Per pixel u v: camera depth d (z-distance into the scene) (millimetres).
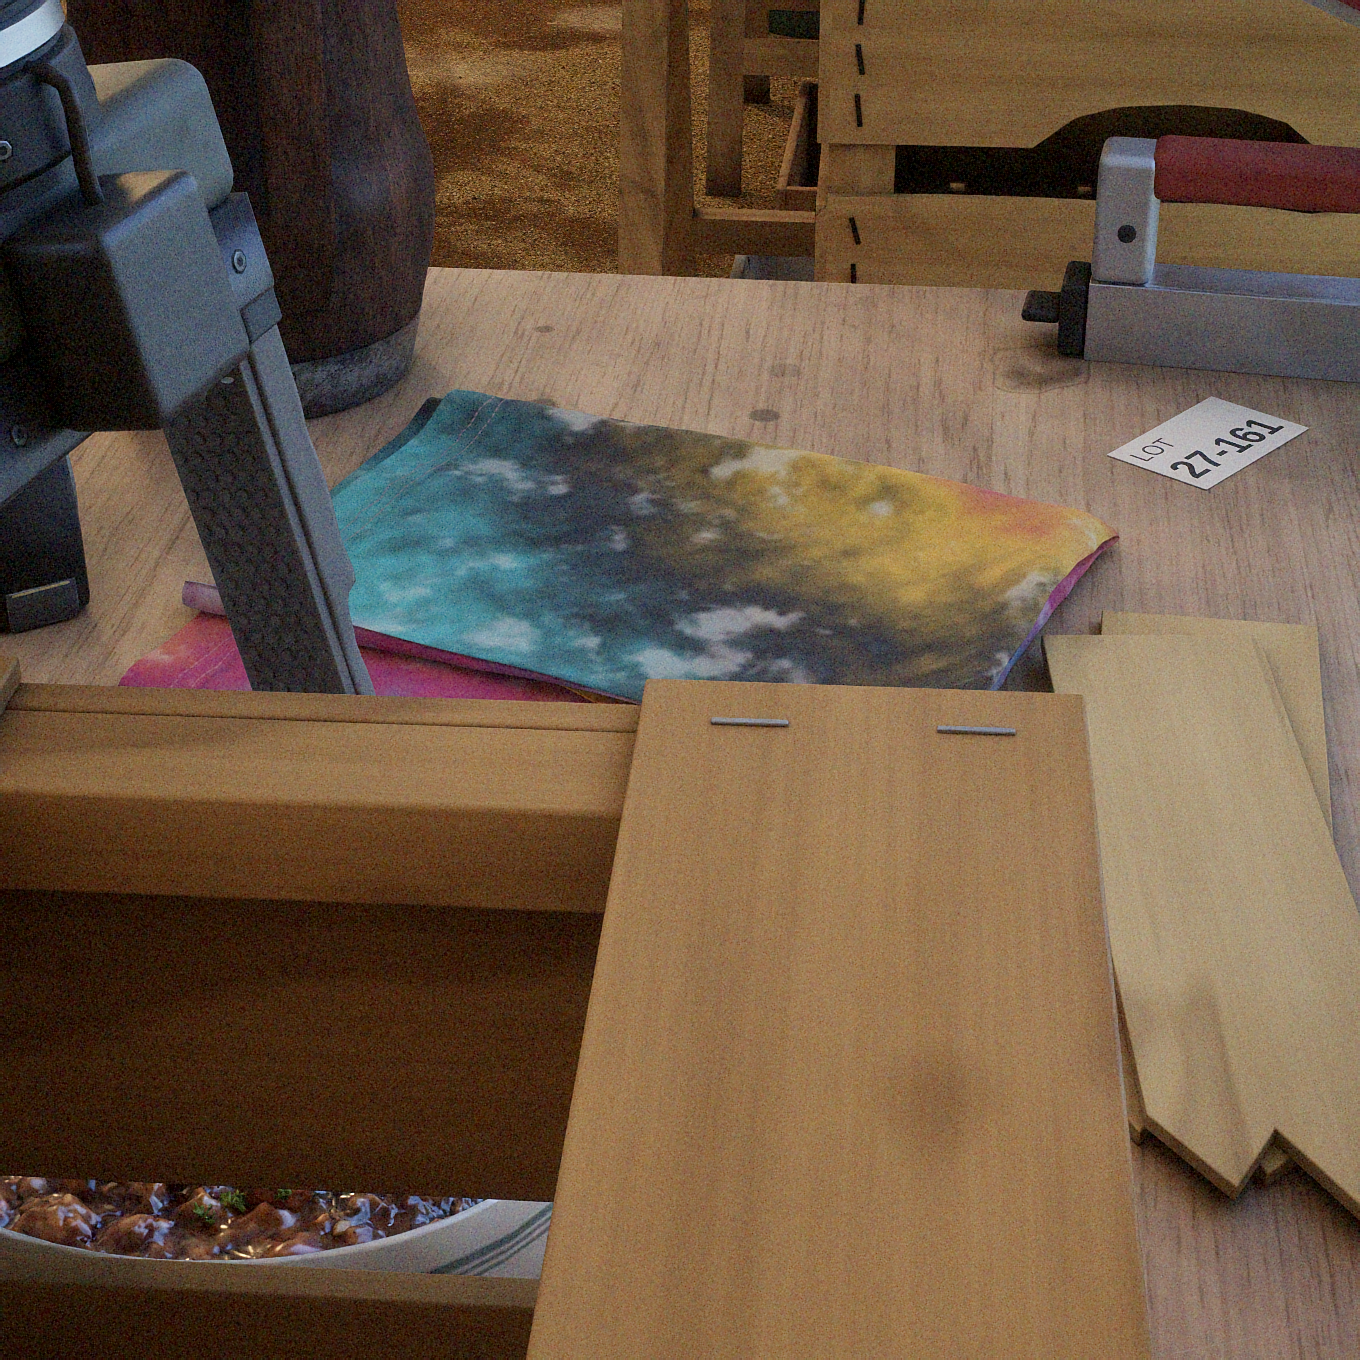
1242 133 1626
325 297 906
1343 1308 566
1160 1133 605
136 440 936
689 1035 323
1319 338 969
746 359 995
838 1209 296
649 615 808
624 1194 298
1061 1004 328
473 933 412
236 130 890
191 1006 423
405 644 793
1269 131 1624
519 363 992
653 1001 328
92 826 381
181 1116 435
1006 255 1155
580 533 854
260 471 540
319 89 853
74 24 903
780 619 806
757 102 3940
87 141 448
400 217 929
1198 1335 559
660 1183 300
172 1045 428
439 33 4244
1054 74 1114
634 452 900
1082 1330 280
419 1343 456
